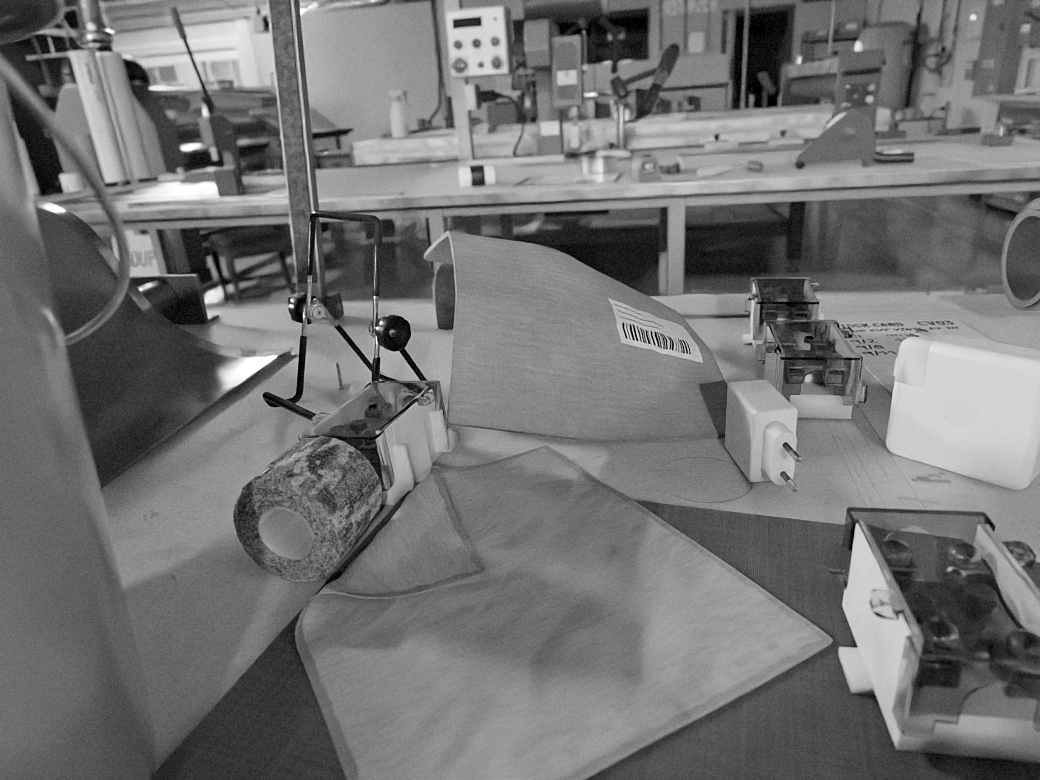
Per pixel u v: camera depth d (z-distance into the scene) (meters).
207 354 0.730
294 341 0.773
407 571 0.362
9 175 0.182
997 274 3.957
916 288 2.892
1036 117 4.613
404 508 0.403
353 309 0.882
